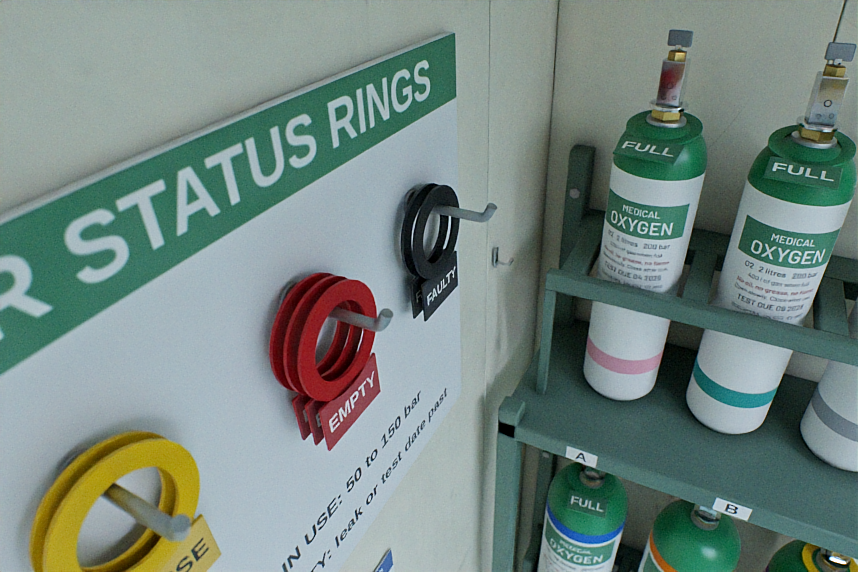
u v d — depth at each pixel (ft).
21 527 0.769
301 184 1.140
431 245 1.740
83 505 0.760
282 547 1.392
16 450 0.741
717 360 2.247
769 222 1.873
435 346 1.957
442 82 1.557
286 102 1.047
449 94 1.610
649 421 2.496
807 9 1.961
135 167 0.806
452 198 1.593
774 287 1.959
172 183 0.869
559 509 3.162
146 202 0.836
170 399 0.966
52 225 0.719
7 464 0.733
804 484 2.179
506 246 2.507
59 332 0.761
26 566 0.788
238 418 1.136
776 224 1.857
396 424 1.824
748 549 3.410
